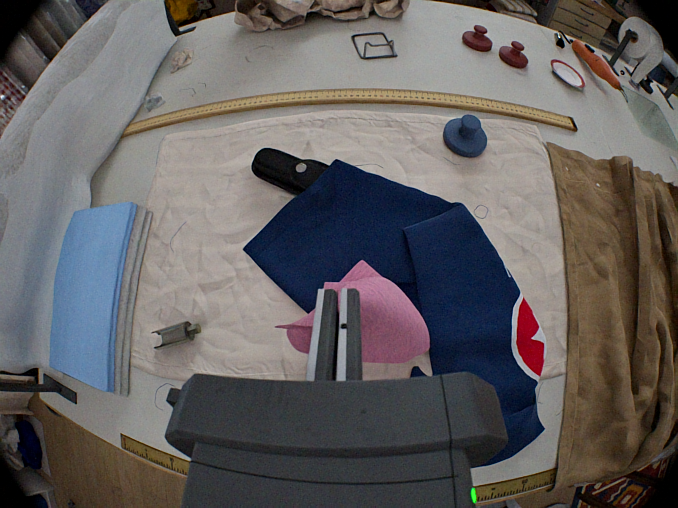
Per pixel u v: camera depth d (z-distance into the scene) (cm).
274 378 34.0
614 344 28.1
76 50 28.5
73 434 111.7
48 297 33.0
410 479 6.0
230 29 58.3
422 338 29.4
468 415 7.1
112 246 35.1
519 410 28.8
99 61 34.4
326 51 50.7
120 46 38.3
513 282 33.6
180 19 138.0
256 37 55.2
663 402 21.9
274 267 37.6
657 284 31.1
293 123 44.9
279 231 39.2
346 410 7.7
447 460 6.3
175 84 52.9
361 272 36.3
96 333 31.4
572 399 29.1
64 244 36.6
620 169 34.5
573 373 30.2
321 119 44.7
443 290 34.5
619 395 24.9
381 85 46.4
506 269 34.3
